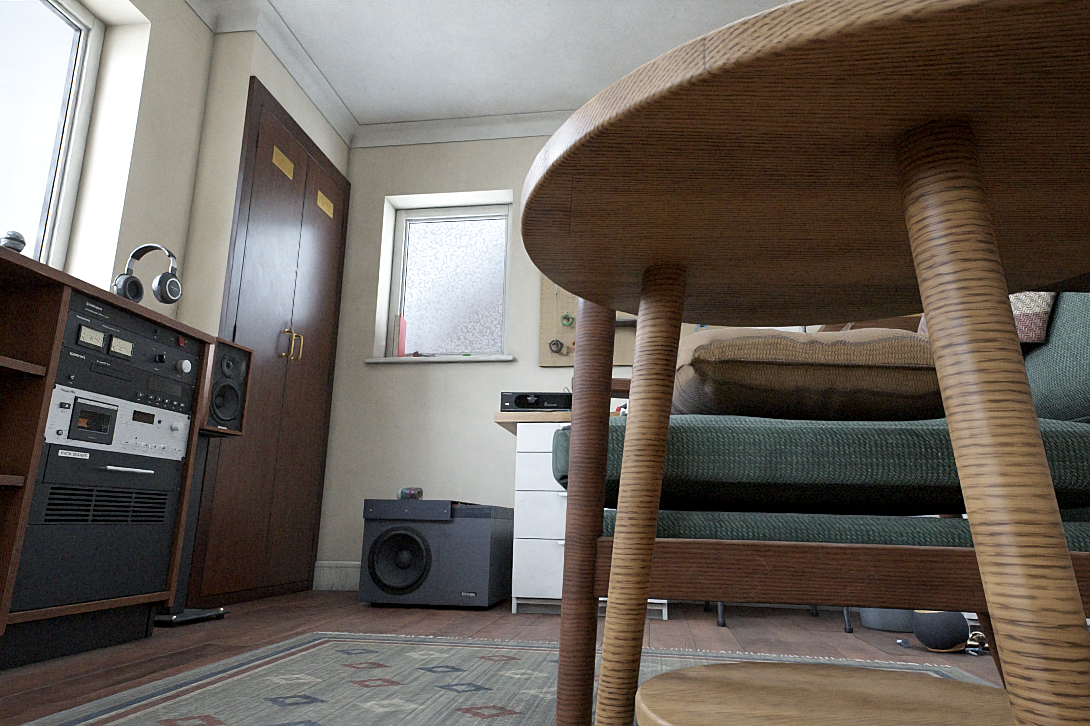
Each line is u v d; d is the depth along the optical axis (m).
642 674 1.510
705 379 0.814
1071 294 0.911
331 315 3.506
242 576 2.729
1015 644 0.255
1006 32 0.270
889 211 0.418
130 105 2.524
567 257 0.498
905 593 0.621
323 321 3.420
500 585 2.778
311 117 3.394
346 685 1.357
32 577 1.537
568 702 0.621
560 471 0.752
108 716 1.140
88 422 1.720
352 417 3.457
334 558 3.309
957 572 0.621
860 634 2.247
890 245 0.467
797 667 0.506
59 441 1.605
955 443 0.290
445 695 1.290
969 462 0.281
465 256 3.768
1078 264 0.495
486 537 2.621
